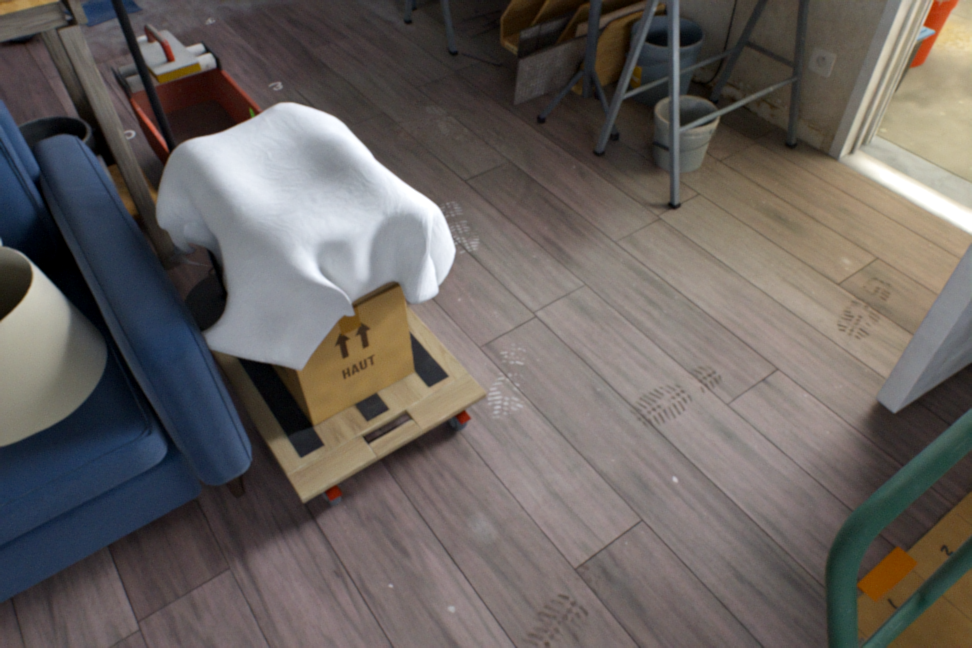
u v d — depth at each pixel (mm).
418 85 3012
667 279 2211
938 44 3221
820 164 2611
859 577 1573
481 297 2165
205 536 1650
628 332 2065
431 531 1654
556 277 2221
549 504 1698
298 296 1378
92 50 3243
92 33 3356
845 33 2404
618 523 1664
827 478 1739
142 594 1560
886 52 2352
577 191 2514
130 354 1265
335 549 1626
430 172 2596
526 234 2360
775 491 1717
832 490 1717
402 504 1701
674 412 1874
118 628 1511
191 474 1511
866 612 1519
